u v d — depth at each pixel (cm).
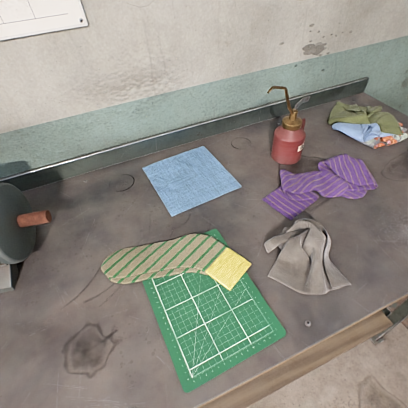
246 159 73.7
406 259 51.4
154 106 70.7
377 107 80.4
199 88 72.3
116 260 53.8
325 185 64.9
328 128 81.6
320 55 80.4
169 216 61.7
